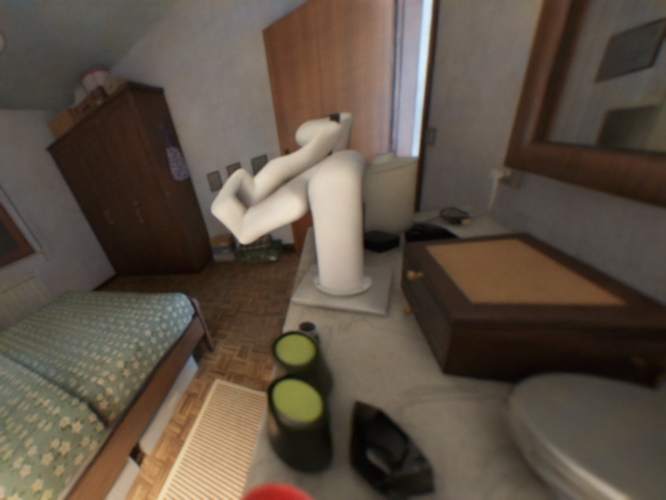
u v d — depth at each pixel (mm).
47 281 3079
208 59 2195
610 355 236
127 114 2253
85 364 1101
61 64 2330
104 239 3566
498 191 631
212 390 1379
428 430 282
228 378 1425
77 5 1738
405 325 421
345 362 395
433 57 976
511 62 562
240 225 681
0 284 2656
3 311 2575
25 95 2633
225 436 1125
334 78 1745
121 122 2333
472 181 751
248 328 1772
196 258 2952
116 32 2163
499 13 593
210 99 2366
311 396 286
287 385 308
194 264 2908
